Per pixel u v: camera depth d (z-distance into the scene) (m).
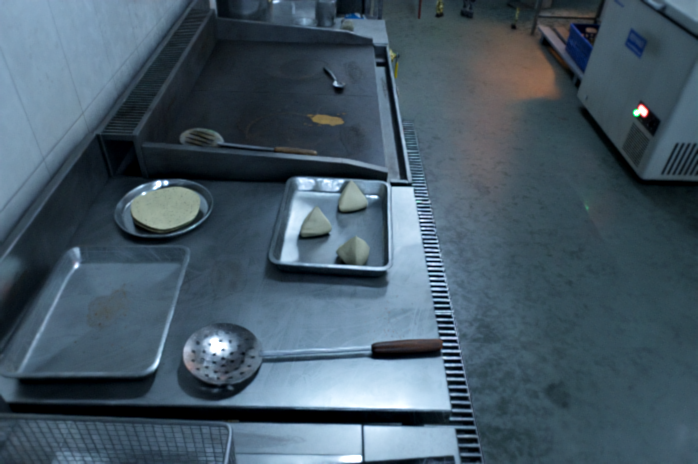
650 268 2.342
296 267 1.003
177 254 1.019
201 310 0.936
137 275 0.997
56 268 0.955
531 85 3.824
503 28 4.771
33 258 0.936
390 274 1.024
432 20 4.873
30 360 0.842
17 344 0.829
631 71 2.882
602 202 2.721
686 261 2.387
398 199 1.217
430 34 4.579
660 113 2.614
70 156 1.089
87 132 1.217
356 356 0.871
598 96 3.239
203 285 0.984
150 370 0.795
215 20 1.919
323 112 1.538
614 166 2.999
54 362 0.840
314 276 1.013
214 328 0.882
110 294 0.957
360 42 1.969
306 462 0.719
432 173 2.874
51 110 1.061
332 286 0.994
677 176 2.753
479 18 4.967
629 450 1.673
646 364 1.936
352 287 0.994
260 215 1.153
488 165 2.959
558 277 2.276
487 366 1.903
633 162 2.838
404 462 0.422
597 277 2.285
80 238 1.073
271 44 1.938
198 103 1.553
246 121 1.479
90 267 1.009
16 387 0.804
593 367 1.917
